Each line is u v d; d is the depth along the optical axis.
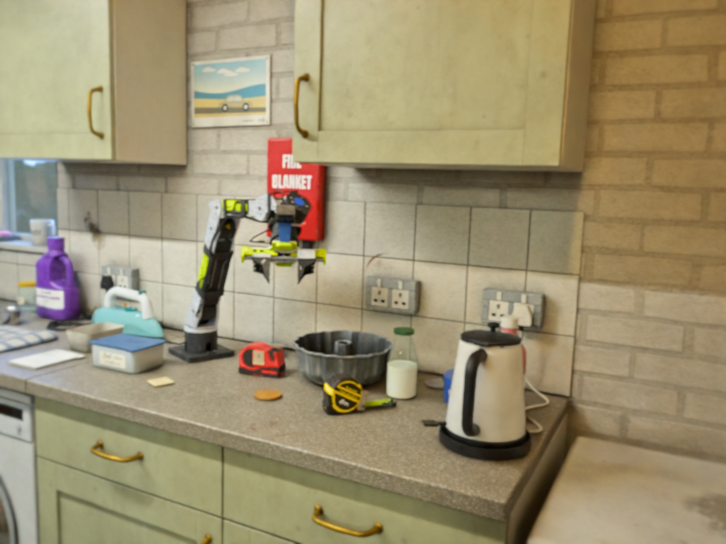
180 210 2.070
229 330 2.029
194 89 1.989
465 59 1.295
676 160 1.404
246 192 1.948
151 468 1.421
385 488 1.125
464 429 1.141
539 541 1.030
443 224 1.662
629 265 1.470
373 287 1.735
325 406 1.393
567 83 1.220
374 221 1.753
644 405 1.488
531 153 1.246
